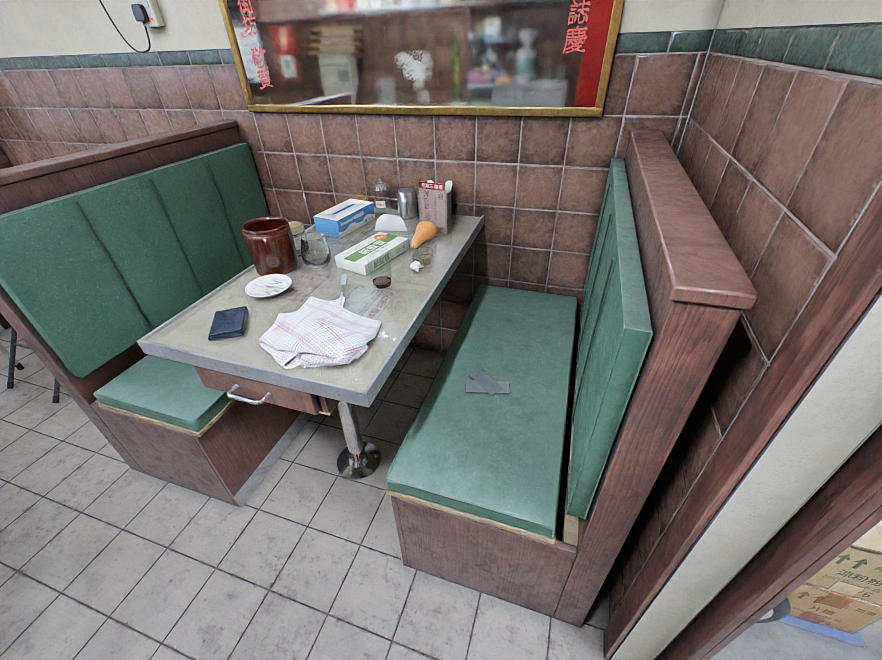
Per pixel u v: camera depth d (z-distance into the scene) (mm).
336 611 1121
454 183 1493
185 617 1121
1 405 1828
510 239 1551
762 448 495
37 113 1958
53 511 1395
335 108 1450
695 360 509
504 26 1162
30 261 1044
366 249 1220
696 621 803
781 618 997
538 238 1512
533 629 1072
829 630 1044
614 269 725
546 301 1567
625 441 628
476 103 1302
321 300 1014
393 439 1600
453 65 1261
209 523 1341
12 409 1805
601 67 1146
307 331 860
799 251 492
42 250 1064
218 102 1612
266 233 1092
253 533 1309
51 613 1140
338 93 1425
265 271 1156
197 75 1572
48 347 1147
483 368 1261
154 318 1394
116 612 1137
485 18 1166
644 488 676
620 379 579
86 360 1211
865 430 438
